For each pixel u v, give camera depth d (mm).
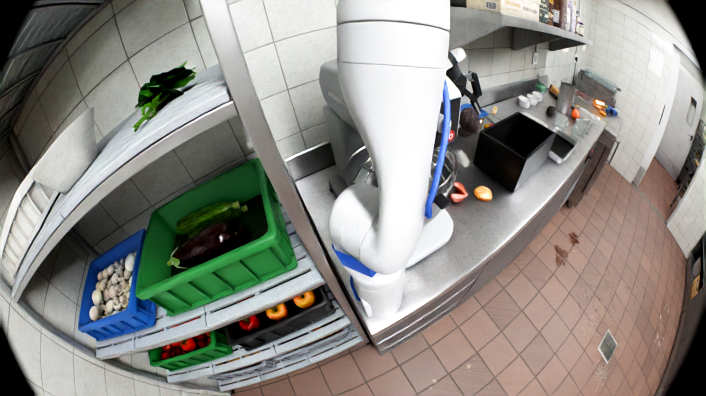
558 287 1085
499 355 938
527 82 1106
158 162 557
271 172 268
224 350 668
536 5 412
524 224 554
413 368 1020
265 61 553
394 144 171
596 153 1041
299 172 825
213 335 641
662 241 738
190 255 411
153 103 229
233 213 605
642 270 766
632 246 963
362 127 175
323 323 765
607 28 874
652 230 899
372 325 458
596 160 1059
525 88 1134
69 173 159
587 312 869
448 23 129
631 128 1171
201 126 197
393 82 143
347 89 165
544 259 1260
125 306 401
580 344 751
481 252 528
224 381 910
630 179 1376
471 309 1185
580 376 598
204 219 529
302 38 554
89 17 160
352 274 340
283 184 286
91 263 453
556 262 1211
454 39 616
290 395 977
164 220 558
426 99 154
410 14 113
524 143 764
